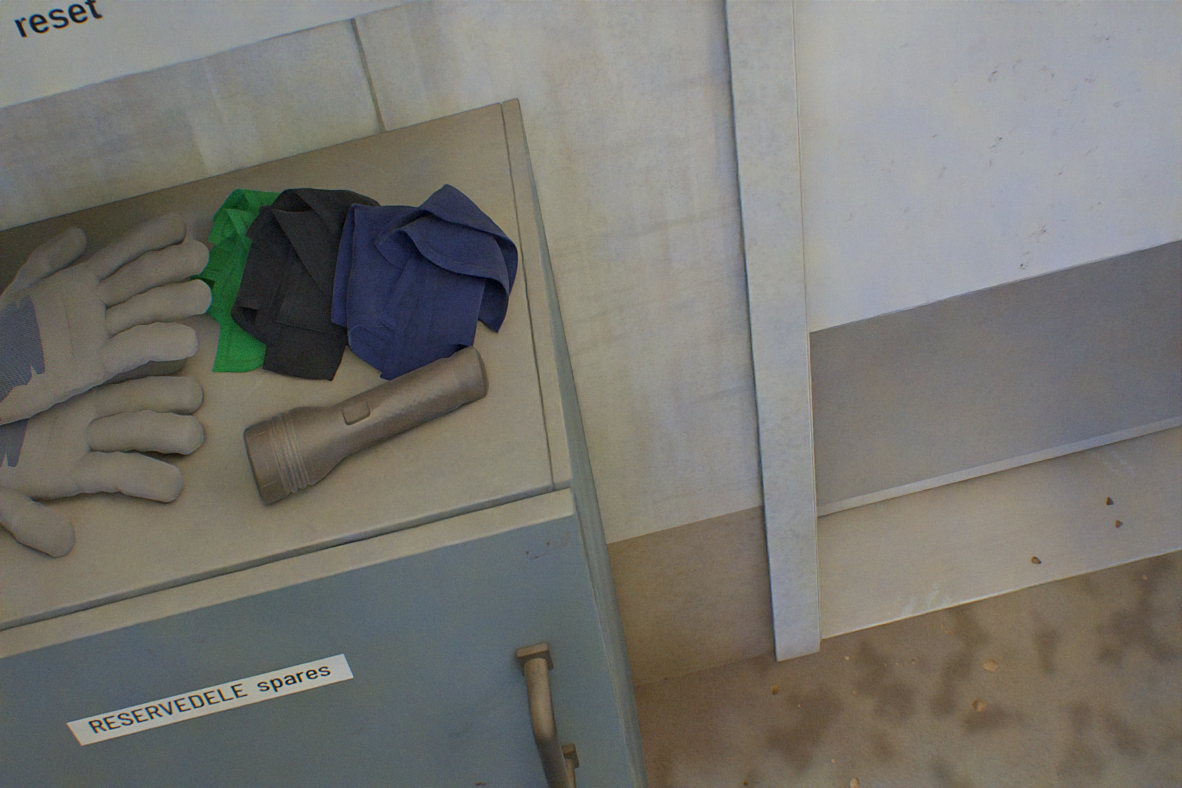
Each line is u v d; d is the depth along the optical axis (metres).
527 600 1.134
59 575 1.103
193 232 1.244
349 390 1.146
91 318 1.145
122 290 1.156
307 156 1.267
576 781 1.316
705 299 1.457
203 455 1.136
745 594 1.788
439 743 1.244
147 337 1.127
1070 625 1.841
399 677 1.174
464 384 1.103
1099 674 1.806
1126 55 1.522
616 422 1.554
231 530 1.101
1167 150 1.617
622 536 1.680
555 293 1.371
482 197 1.219
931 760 1.785
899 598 1.884
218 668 1.131
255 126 1.248
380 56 1.221
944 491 1.946
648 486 1.630
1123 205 1.661
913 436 1.866
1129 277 1.736
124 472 1.106
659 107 1.297
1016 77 1.520
